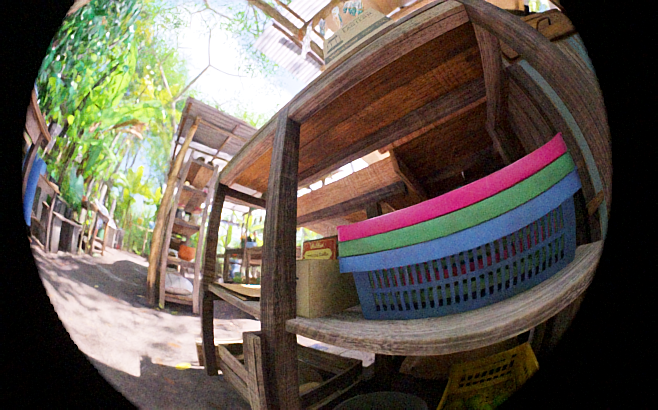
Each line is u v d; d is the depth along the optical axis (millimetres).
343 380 287
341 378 288
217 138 2396
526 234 108
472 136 519
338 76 367
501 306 90
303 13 986
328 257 421
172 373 205
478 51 281
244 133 2399
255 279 2825
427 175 770
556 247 62
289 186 380
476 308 126
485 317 91
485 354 170
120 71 1405
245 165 664
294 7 935
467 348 70
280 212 336
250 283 2745
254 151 593
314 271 308
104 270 861
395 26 289
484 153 607
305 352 510
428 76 390
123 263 1830
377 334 156
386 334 150
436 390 176
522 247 110
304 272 308
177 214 1458
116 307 410
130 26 721
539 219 97
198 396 149
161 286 988
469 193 175
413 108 494
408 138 559
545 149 96
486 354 167
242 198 851
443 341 93
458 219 175
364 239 263
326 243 446
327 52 481
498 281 120
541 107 144
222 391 233
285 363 192
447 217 187
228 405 163
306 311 266
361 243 264
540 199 94
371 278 254
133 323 390
